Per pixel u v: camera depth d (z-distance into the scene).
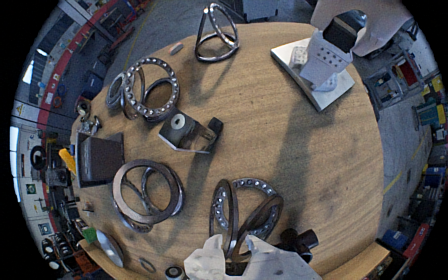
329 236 0.148
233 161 0.191
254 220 0.101
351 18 0.494
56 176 0.367
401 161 0.670
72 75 0.830
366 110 0.167
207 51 0.226
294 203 0.171
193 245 0.179
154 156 0.210
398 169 0.677
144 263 0.182
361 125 0.166
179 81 0.223
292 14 1.207
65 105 0.808
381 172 0.142
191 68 0.224
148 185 0.205
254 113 0.197
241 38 0.222
